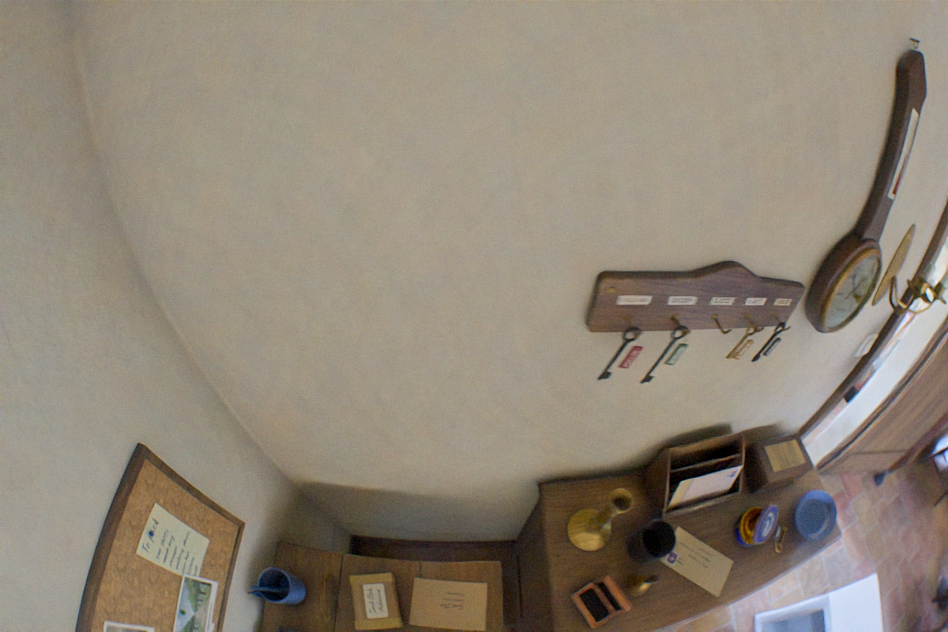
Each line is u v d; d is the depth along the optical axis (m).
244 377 0.512
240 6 0.183
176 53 0.196
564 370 0.496
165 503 0.335
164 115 0.236
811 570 0.826
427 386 0.515
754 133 0.259
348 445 0.647
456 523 1.010
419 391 0.523
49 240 0.183
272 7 0.192
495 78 0.253
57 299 0.202
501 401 0.542
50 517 0.134
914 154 0.193
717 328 0.423
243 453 0.602
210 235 0.339
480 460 0.682
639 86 0.248
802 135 0.245
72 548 0.148
